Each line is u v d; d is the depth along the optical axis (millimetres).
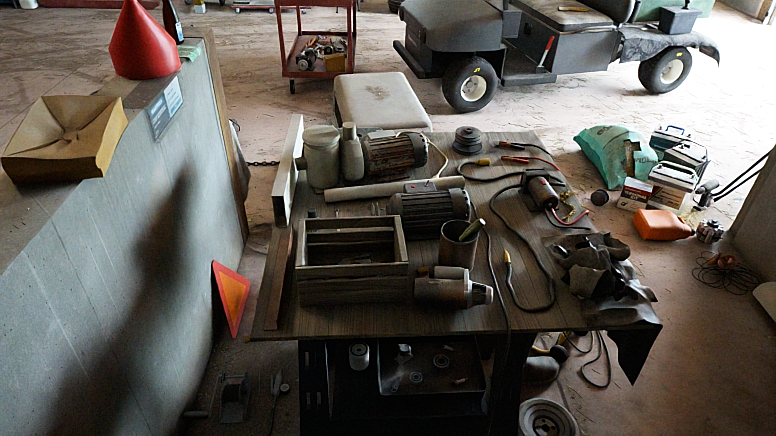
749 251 2819
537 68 4273
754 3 6916
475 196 1892
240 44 5523
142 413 1591
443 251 1520
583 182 3460
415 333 1367
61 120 1370
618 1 4180
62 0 6405
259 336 1341
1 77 4639
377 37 5835
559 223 1771
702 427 2025
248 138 3836
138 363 1562
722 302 2583
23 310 1049
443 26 3890
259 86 4625
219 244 2373
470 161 2066
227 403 2051
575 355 2293
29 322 1068
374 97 2976
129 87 1715
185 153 1943
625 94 4693
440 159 2103
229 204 2534
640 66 4613
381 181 1945
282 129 3966
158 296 1705
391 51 5467
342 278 1511
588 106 4458
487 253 1622
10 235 1082
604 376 2206
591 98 4599
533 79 4224
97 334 1330
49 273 1133
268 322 1375
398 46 4573
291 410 2038
